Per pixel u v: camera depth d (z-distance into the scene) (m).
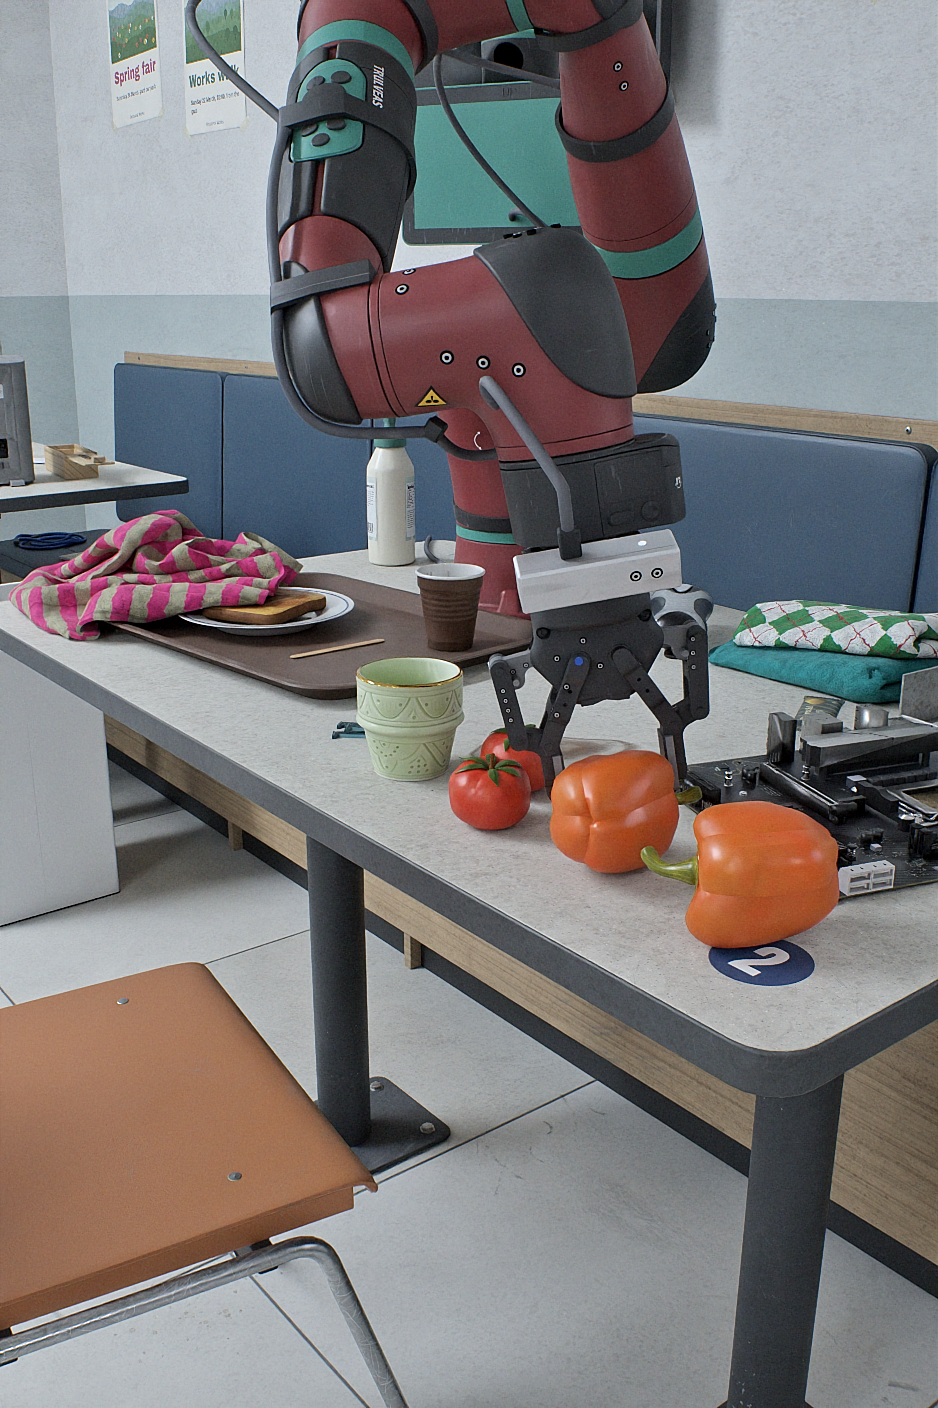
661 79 1.054
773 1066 0.636
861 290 1.764
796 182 1.811
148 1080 1.120
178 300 3.321
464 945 2.035
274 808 0.983
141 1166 1.011
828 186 1.772
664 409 2.074
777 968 0.712
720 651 1.285
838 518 1.798
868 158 1.715
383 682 1.018
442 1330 1.437
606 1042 1.802
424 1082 1.898
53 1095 1.104
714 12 1.862
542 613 0.800
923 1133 1.398
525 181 1.368
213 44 2.958
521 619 1.378
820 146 1.769
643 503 0.776
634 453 0.767
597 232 1.155
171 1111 1.077
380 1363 1.012
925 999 0.694
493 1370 1.381
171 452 3.367
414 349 0.750
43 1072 1.136
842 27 1.705
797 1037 0.646
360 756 1.035
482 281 0.740
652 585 0.732
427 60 0.989
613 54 0.998
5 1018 1.216
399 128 0.881
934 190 1.650
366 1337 1.000
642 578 0.729
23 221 3.734
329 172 0.829
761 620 1.286
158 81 3.195
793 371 1.879
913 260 1.693
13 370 2.406
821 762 0.965
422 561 1.769
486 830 0.895
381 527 1.719
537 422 0.753
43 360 3.870
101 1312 0.887
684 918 0.770
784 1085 0.638
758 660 1.242
